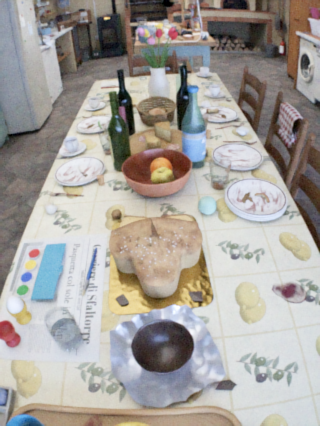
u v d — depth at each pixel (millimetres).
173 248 754
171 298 740
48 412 510
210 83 1921
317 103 3521
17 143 3221
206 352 619
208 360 608
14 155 3010
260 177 1093
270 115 3317
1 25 2515
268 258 813
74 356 636
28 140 3245
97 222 968
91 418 504
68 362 627
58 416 505
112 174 1166
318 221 1991
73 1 5583
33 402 550
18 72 2886
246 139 1312
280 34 5357
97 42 6280
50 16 5282
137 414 502
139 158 1113
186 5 3856
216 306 717
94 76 4969
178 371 601
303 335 632
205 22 5463
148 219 820
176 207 997
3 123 3133
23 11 2639
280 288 736
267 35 5570
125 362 618
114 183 1120
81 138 1422
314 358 584
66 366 619
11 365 616
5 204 2377
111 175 1161
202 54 3106
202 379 573
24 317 700
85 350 648
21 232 2109
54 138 3203
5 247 2007
